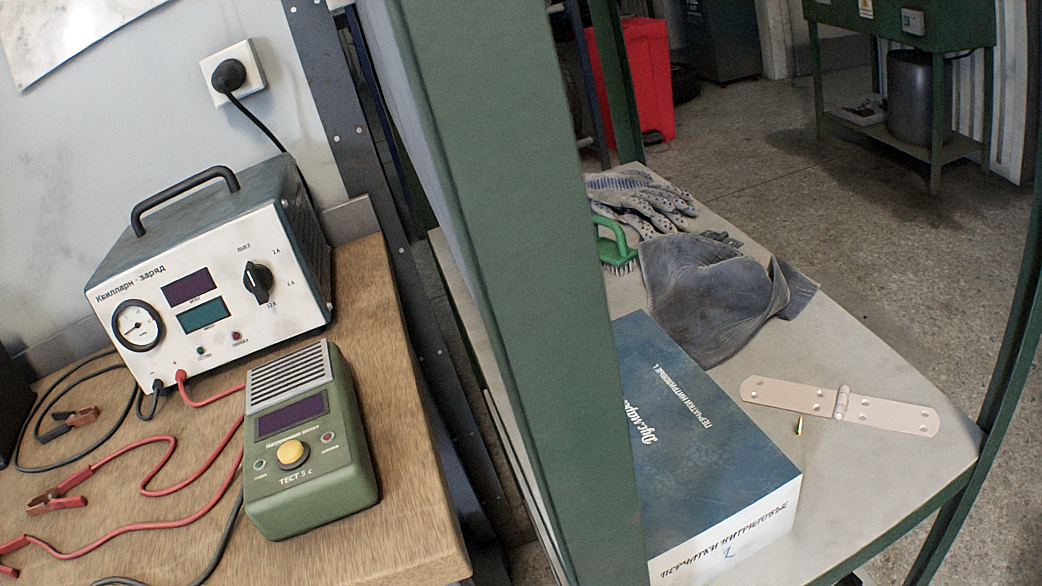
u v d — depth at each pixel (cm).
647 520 36.1
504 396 59.8
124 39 63.9
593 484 22.0
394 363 59.9
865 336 53.1
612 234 81.0
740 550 37.5
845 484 40.8
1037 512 94.4
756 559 38.3
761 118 321.2
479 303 19.6
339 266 81.6
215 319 61.4
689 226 78.1
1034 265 30.2
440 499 44.2
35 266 73.8
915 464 39.7
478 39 13.3
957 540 100.2
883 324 163.4
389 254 87.6
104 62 64.3
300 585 39.6
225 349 63.6
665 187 81.7
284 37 71.9
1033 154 195.9
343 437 44.3
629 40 278.7
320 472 41.7
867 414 45.3
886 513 37.4
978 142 214.3
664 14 485.7
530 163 15.2
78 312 80.1
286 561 41.7
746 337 55.0
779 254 207.3
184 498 49.7
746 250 70.4
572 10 249.2
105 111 67.8
